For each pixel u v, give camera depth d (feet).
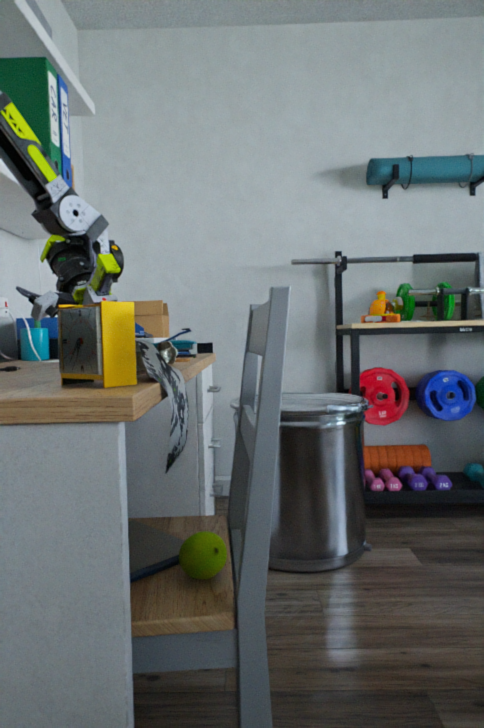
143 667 2.243
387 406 8.343
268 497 2.217
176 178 8.707
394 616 5.035
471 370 8.810
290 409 5.795
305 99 8.617
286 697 3.953
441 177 8.126
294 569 5.940
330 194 8.690
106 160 8.706
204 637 2.251
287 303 2.181
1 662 1.953
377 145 8.640
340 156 8.656
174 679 4.189
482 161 8.032
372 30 8.549
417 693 3.972
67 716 1.960
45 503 1.920
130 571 2.623
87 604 1.938
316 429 5.833
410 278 8.744
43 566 1.933
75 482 1.915
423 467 8.103
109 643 1.944
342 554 6.020
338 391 8.622
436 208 8.681
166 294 8.807
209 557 2.476
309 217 8.713
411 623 4.910
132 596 2.420
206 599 2.375
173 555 2.801
